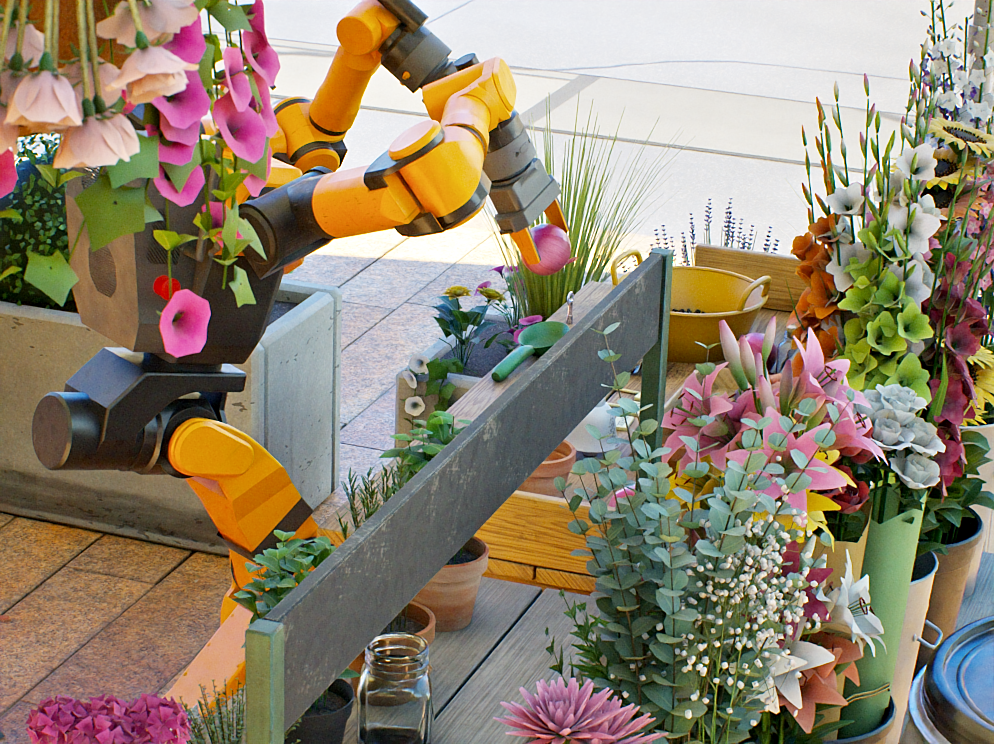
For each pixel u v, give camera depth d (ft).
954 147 12.293
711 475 8.989
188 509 17.560
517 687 9.816
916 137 10.959
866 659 10.811
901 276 11.296
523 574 11.375
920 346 11.455
